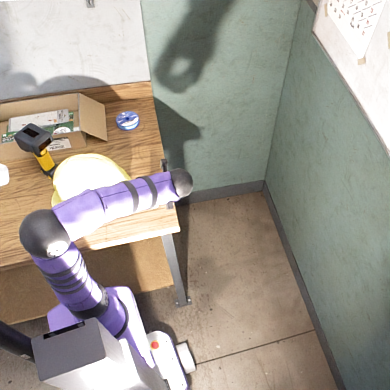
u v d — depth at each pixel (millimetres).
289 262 2183
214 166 1995
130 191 734
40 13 963
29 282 1552
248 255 2148
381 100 1000
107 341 725
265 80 1588
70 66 1155
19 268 1566
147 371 1067
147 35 1188
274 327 1997
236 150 1947
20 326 1647
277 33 1385
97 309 937
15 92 1144
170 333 1841
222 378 1809
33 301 1522
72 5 984
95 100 1314
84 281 808
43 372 621
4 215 1045
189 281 1991
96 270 1665
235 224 2218
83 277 791
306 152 1596
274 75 1580
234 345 1900
